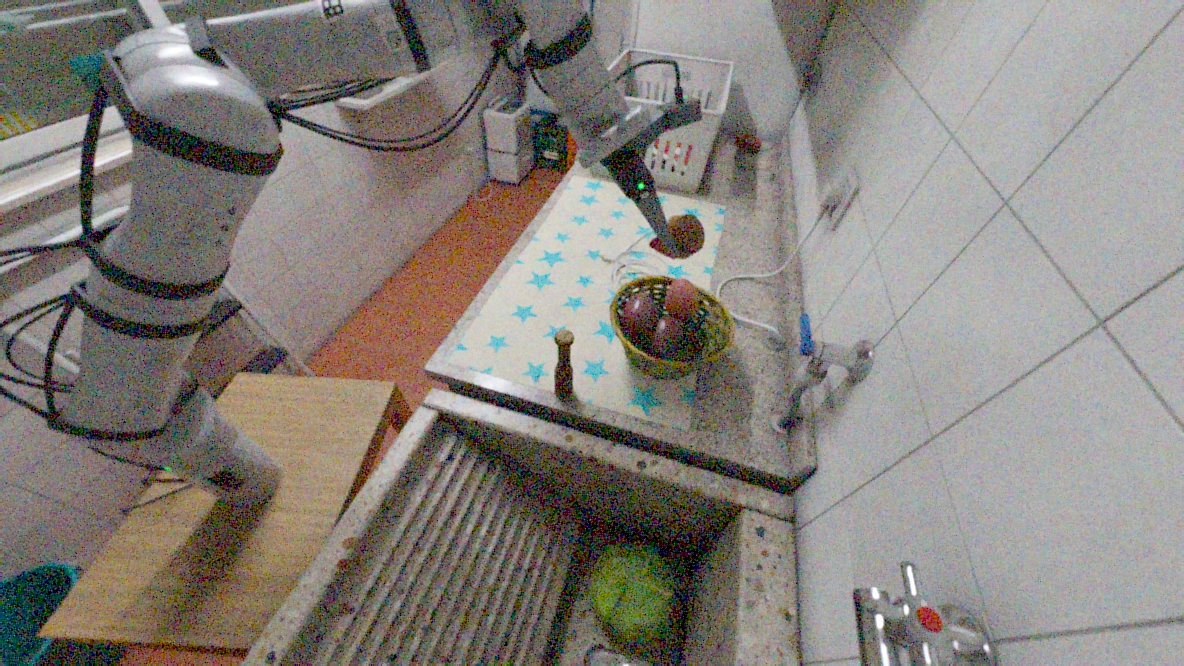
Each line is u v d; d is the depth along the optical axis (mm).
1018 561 254
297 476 735
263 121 322
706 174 1210
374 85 410
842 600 418
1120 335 230
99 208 1019
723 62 1251
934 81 504
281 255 1528
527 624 639
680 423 634
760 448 612
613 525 799
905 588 266
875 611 254
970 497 300
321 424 806
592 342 738
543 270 868
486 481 684
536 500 724
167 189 317
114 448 493
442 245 2371
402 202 2101
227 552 648
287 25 336
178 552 644
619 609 642
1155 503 197
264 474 688
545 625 656
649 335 703
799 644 470
